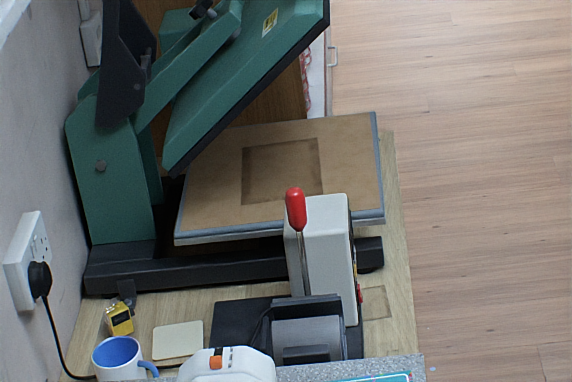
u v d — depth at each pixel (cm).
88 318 198.1
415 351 177.3
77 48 217.3
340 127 217.4
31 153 182.2
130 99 192.6
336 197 178.7
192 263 198.9
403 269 197.2
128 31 203.1
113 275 199.6
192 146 184.6
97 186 202.8
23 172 177.1
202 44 190.6
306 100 338.1
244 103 180.2
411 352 177.3
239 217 194.1
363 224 190.2
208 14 192.4
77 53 217.0
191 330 190.0
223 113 181.4
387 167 228.9
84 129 197.3
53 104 197.5
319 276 174.6
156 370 170.8
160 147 257.1
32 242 168.8
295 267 173.9
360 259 196.0
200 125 182.6
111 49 188.2
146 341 189.9
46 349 180.0
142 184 202.2
